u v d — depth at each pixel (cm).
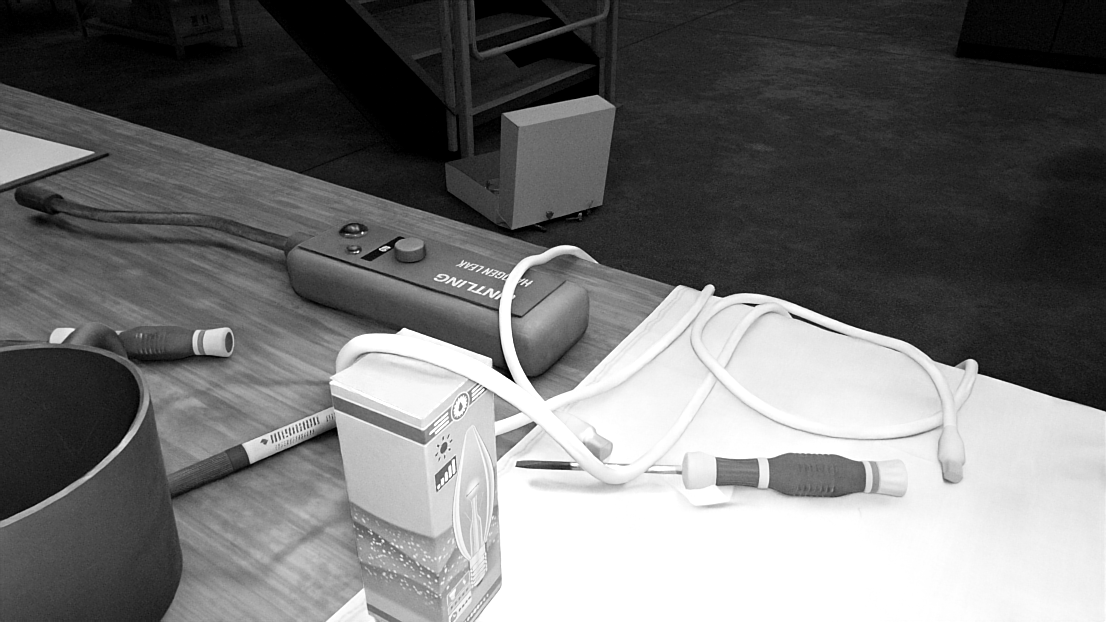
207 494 37.6
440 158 331.0
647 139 351.9
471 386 26.5
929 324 222.2
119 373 32.0
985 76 437.1
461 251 50.5
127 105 393.7
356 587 33.0
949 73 442.5
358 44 329.9
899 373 45.4
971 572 33.5
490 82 361.3
